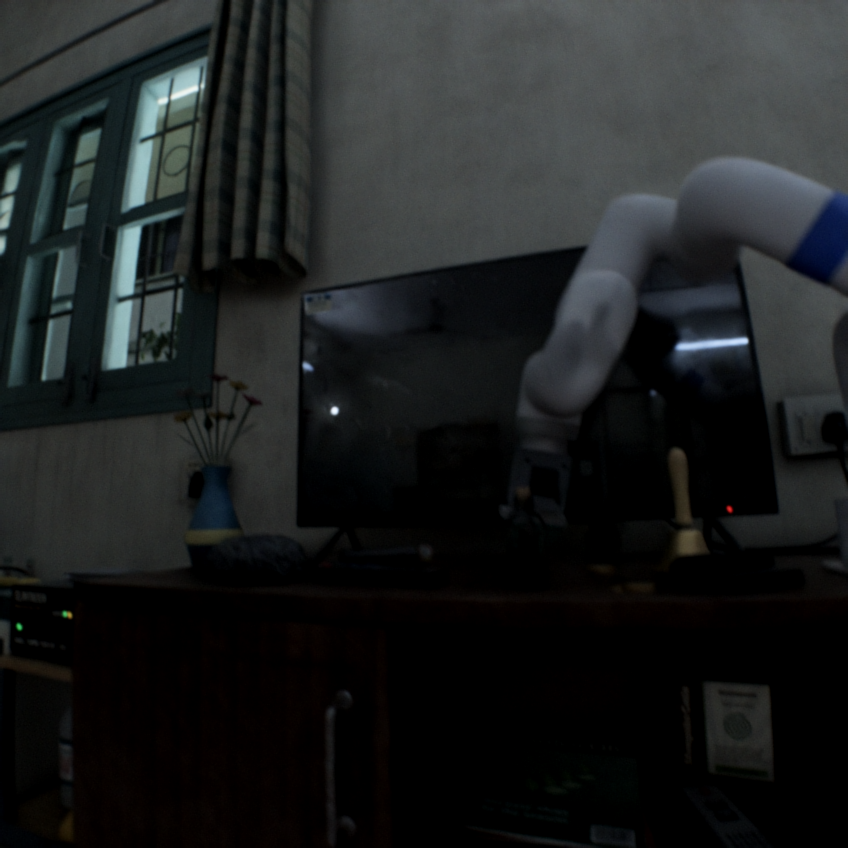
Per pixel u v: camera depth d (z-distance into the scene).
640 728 0.752
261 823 0.457
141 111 1.419
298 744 0.459
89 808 0.518
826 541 0.676
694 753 0.610
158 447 1.150
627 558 0.708
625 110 0.948
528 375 0.554
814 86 0.845
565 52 1.008
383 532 0.955
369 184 1.095
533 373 0.531
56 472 1.242
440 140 1.060
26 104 1.607
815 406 0.744
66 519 1.206
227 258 1.060
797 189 0.393
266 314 1.118
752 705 0.586
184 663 0.509
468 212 1.012
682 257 0.525
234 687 0.488
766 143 0.857
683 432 0.670
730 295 0.679
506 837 0.498
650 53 0.951
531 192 0.978
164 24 1.437
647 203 0.540
